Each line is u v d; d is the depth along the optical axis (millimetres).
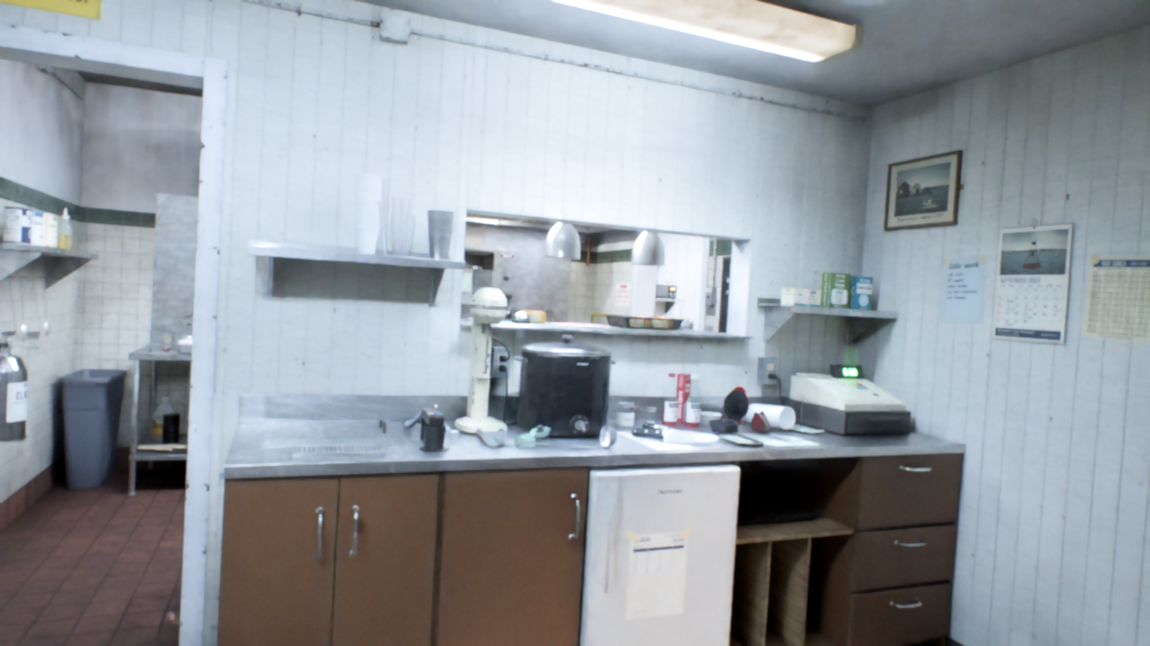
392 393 2682
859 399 3038
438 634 2147
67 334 4833
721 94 3156
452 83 2711
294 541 1982
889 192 3349
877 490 2774
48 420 4519
